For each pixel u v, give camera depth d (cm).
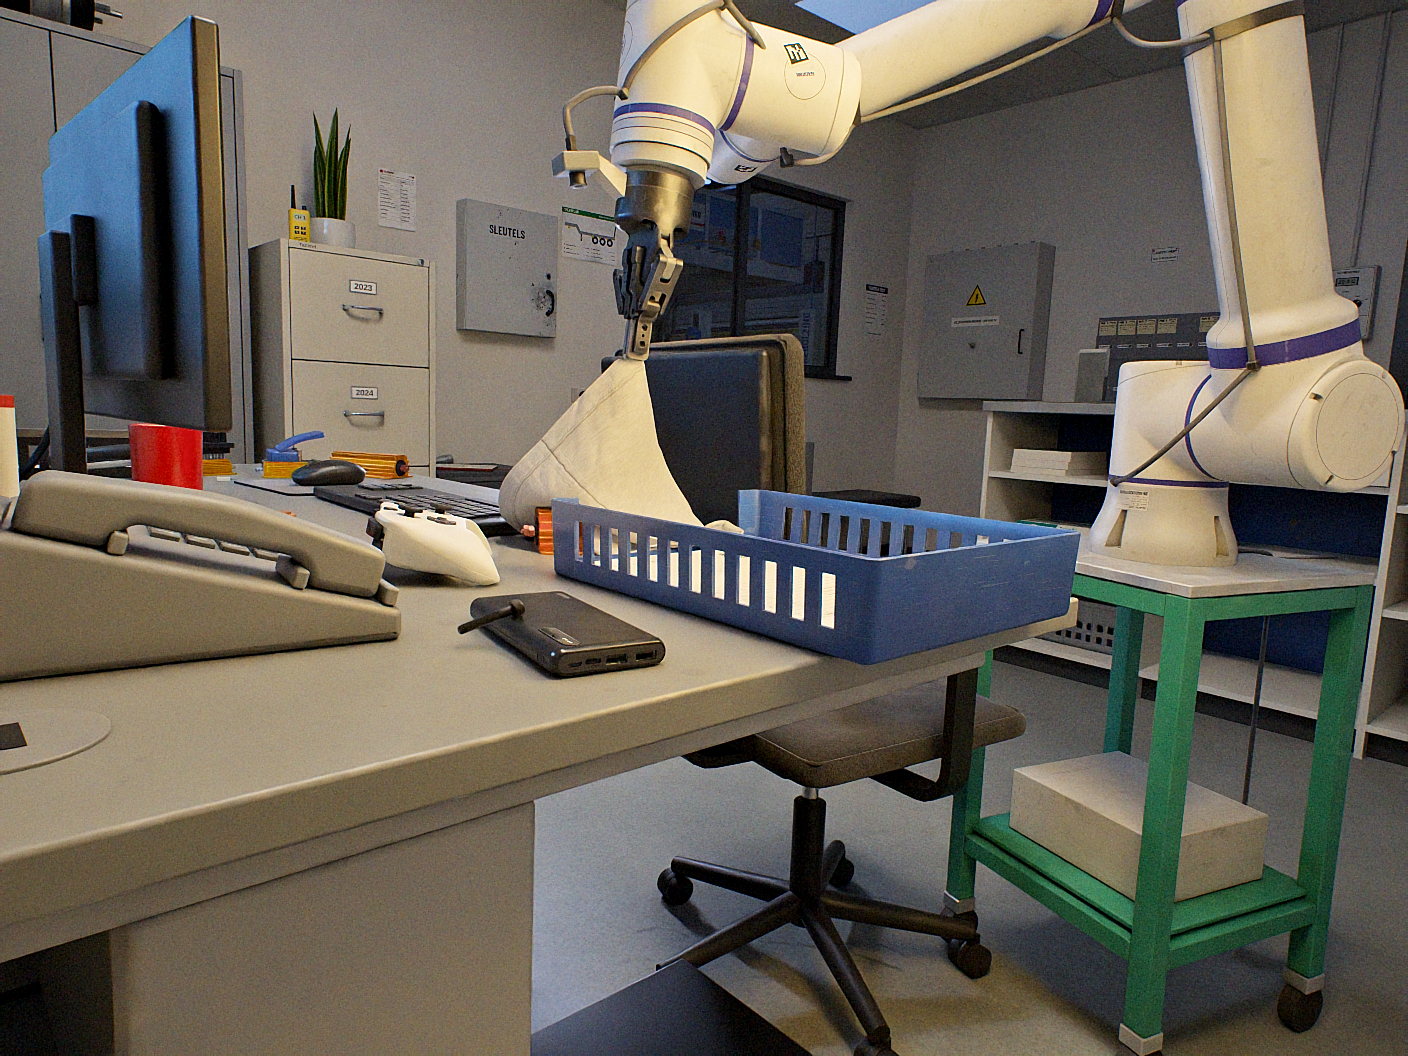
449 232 357.0
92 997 58.3
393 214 341.0
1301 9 100.2
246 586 49.2
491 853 44.7
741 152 97.8
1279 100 101.1
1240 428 112.9
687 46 83.2
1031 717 271.1
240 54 301.9
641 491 91.0
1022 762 235.2
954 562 56.4
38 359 239.6
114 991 37.1
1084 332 476.3
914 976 143.8
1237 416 112.8
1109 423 343.1
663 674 49.4
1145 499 129.0
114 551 45.8
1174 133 438.7
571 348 401.1
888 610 52.5
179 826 31.4
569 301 397.4
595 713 43.0
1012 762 234.9
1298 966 134.2
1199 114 106.7
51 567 44.2
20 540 43.6
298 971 38.9
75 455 87.6
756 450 105.0
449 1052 44.5
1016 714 134.5
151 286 76.2
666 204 85.6
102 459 130.6
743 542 58.7
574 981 139.2
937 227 538.6
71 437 87.2
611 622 54.0
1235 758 244.7
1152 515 128.2
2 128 229.5
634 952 147.0
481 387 374.3
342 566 52.6
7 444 61.3
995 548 59.4
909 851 184.7
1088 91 468.2
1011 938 155.5
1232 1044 131.6
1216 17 101.2
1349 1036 134.7
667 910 159.6
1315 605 122.0
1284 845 194.9
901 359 562.6
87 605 45.2
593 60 390.9
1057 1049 128.8
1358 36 383.9
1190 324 437.1
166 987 35.5
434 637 55.2
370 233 336.8
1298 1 99.7
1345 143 388.9
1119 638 160.9
